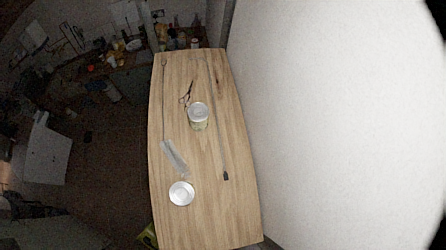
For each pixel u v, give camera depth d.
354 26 0.089
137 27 1.270
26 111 1.080
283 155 0.339
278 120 0.352
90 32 1.065
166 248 0.391
